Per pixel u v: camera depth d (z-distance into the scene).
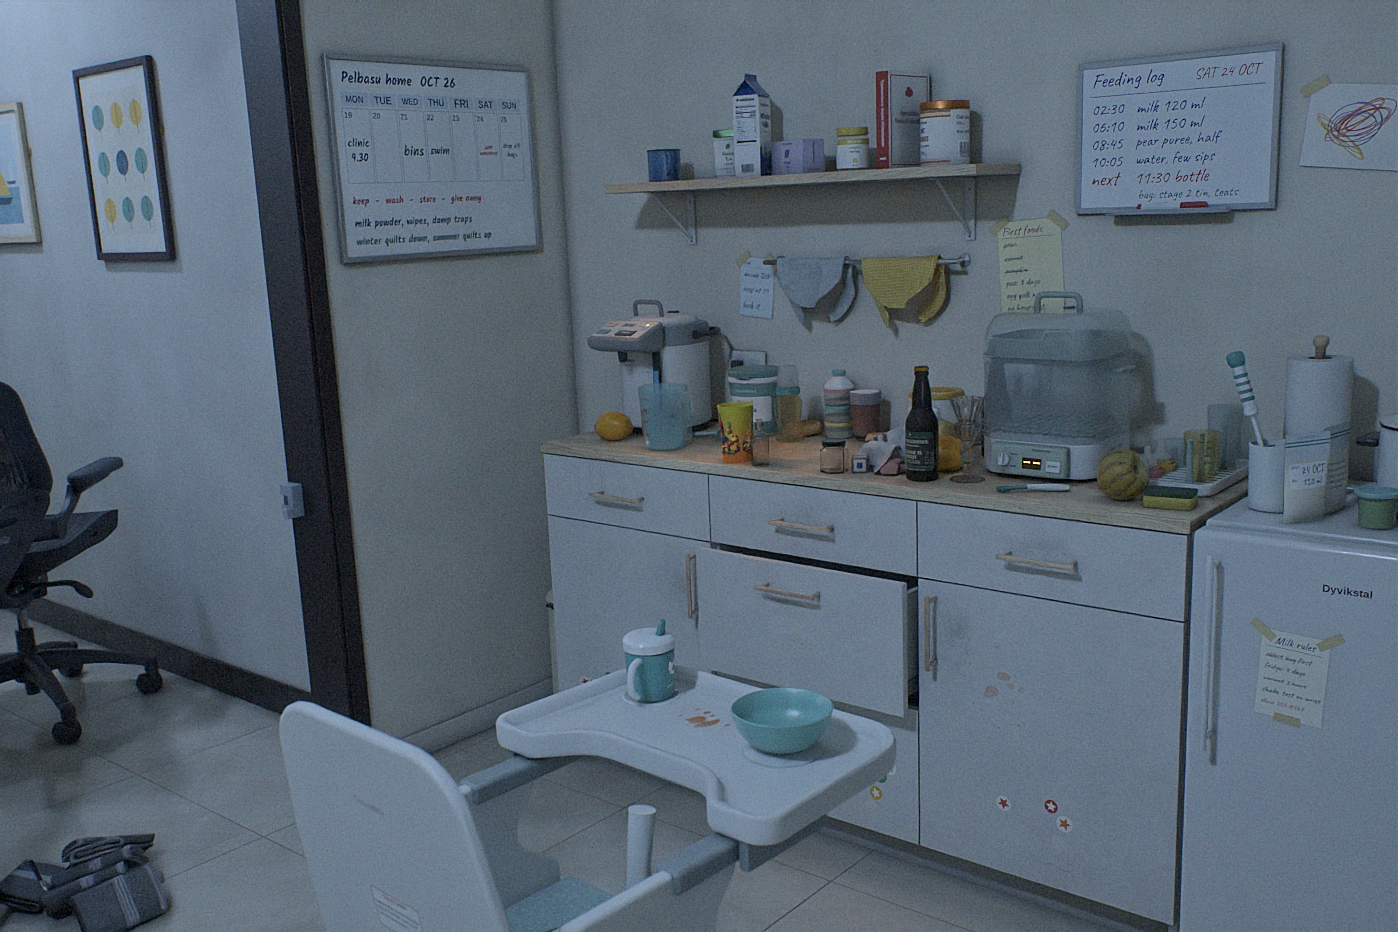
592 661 3.260
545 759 1.640
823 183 3.061
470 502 3.528
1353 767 2.084
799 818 1.401
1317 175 2.429
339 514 3.195
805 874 2.790
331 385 3.140
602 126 3.542
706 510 2.923
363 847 1.313
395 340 3.286
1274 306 2.520
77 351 4.239
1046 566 2.369
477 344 3.492
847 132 2.869
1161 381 2.689
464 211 3.398
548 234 3.650
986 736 2.562
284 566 3.673
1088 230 2.729
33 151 4.178
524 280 3.598
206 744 3.623
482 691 3.630
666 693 1.753
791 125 3.152
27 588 3.780
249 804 3.237
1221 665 2.191
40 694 4.069
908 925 2.578
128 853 2.779
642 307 3.570
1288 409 2.382
